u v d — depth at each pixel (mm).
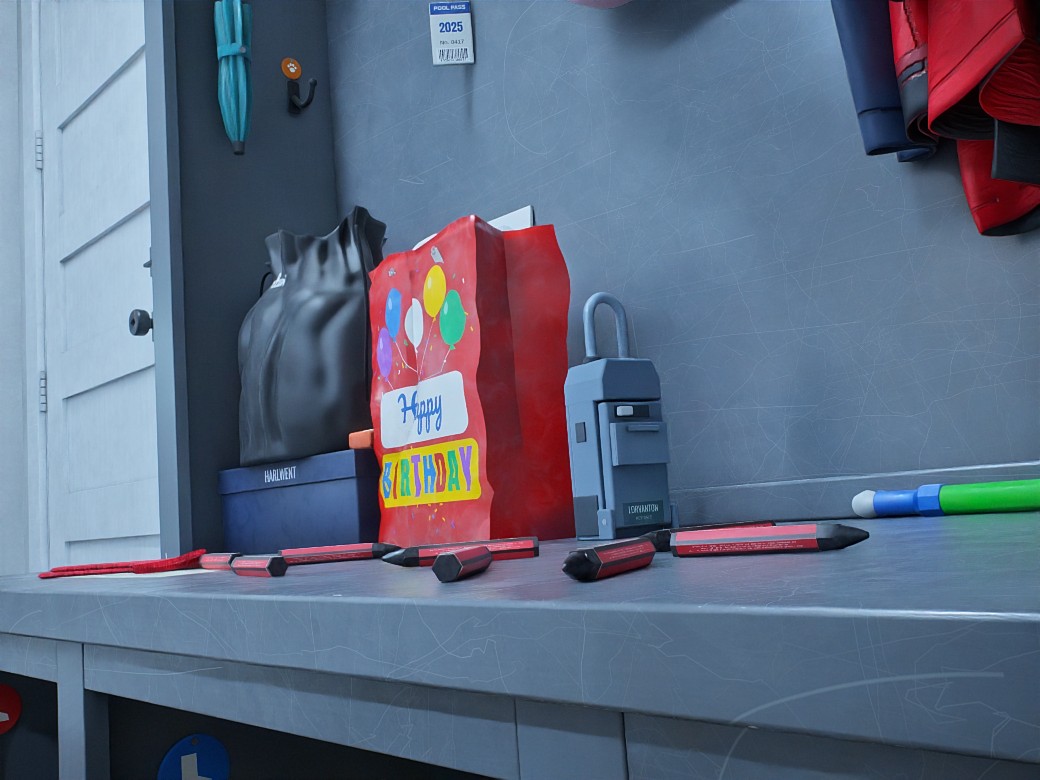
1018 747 235
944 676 248
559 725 370
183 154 1441
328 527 1191
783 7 1008
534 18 1280
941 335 880
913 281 900
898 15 804
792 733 281
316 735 493
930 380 886
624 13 1166
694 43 1090
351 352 1219
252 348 1271
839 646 269
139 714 766
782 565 430
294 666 475
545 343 1030
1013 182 813
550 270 1042
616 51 1174
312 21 1631
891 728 257
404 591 449
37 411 2651
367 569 677
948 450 873
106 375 2356
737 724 293
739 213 1040
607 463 869
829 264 962
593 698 334
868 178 935
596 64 1197
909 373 901
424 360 1048
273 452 1238
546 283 1039
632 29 1156
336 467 1178
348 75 1597
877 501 878
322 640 457
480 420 968
